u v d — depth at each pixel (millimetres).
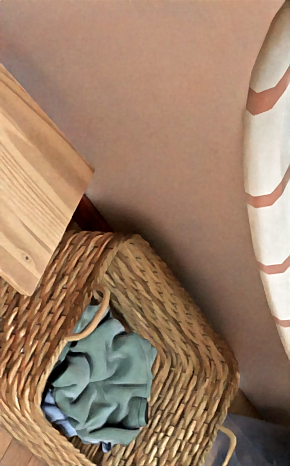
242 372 2067
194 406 1863
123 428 1734
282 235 687
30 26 1311
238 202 1455
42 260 1335
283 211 681
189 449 1806
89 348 1635
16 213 1286
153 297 1745
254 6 1064
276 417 2216
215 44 1156
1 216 1265
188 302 1692
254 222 688
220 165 1389
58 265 1560
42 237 1330
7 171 1265
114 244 1516
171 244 1691
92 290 1478
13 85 1256
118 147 1485
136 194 1591
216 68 1196
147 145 1439
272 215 678
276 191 673
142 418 1708
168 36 1186
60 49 1326
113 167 1549
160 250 1734
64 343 1439
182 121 1337
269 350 1892
